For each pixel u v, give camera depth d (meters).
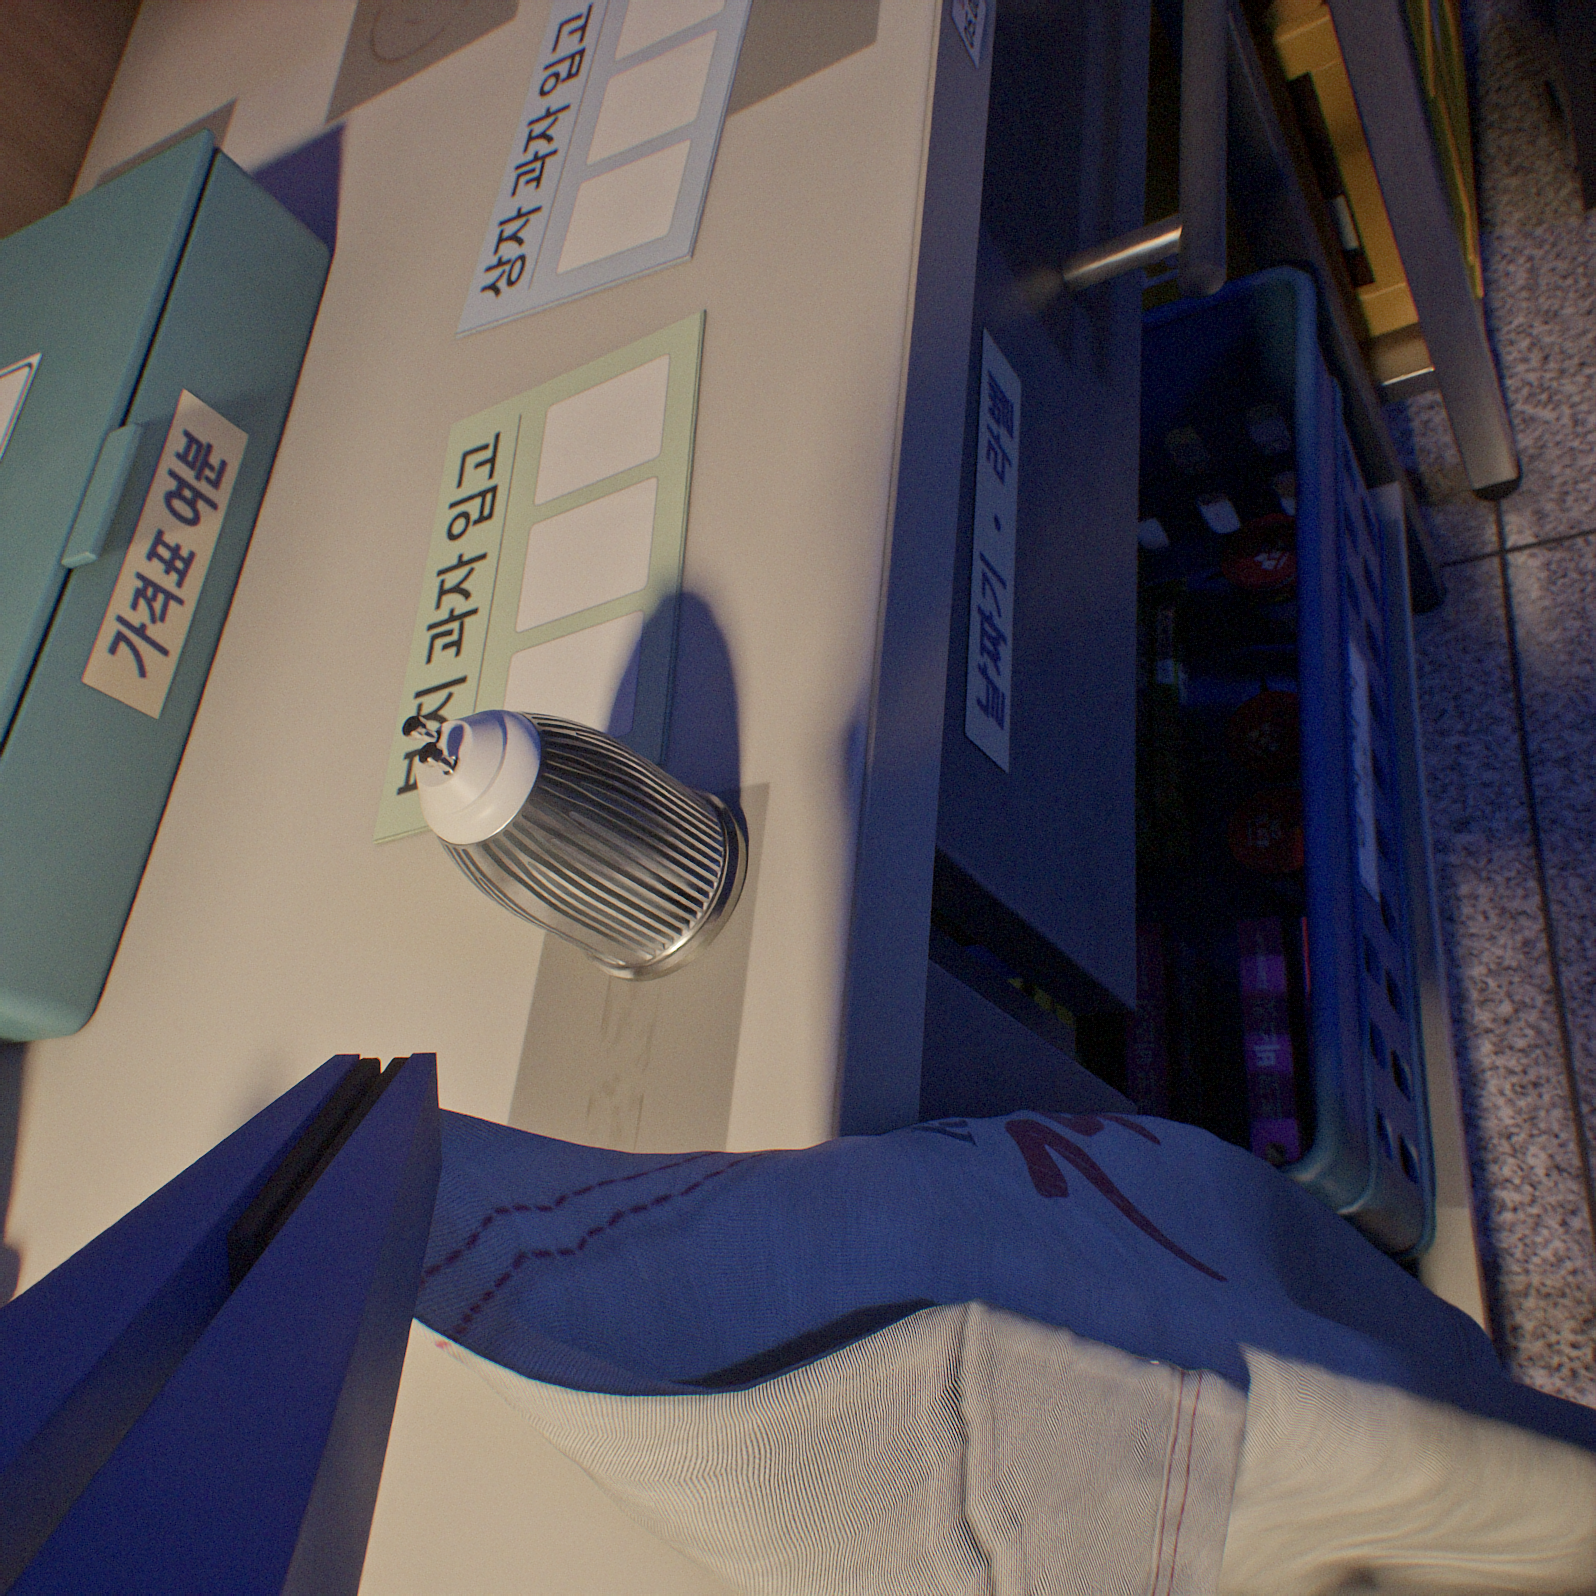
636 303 0.354
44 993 0.338
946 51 0.336
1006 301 0.369
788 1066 0.237
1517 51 1.303
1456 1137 0.822
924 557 0.288
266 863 0.339
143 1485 0.081
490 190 0.415
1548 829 1.035
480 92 0.441
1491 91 1.329
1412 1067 0.819
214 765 0.368
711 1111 0.241
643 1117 0.248
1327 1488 0.269
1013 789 0.327
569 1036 0.265
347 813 0.330
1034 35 0.416
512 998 0.277
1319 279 0.860
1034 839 0.334
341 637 0.362
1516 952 1.012
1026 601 0.352
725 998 0.250
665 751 0.283
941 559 0.294
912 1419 0.174
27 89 0.583
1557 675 1.077
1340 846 0.726
